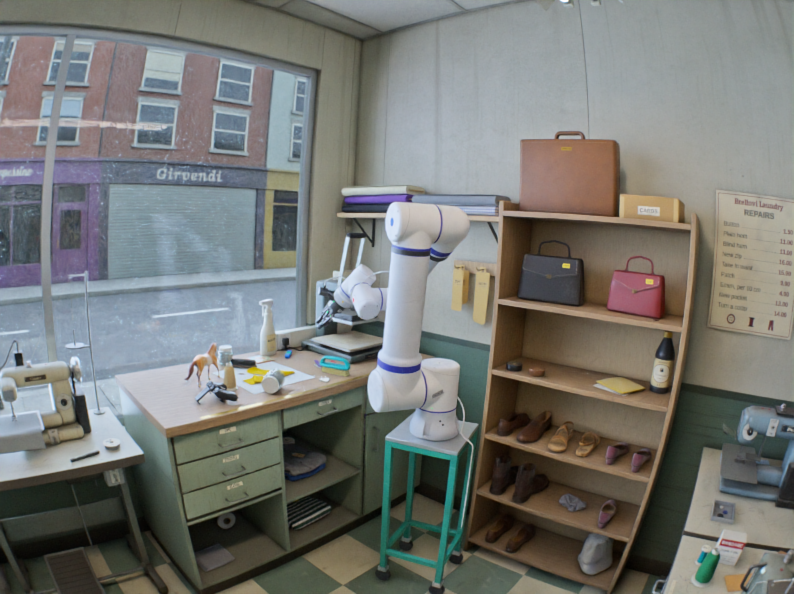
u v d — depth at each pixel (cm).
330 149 263.4
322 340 241.6
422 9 216.4
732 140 137.8
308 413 188.4
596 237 185.4
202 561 167.3
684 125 152.0
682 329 137.2
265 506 194.1
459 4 207.2
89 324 163.8
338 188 272.4
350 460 222.9
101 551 166.7
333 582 180.3
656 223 141.3
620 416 181.6
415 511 245.6
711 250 151.1
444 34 227.3
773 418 106.8
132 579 154.4
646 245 170.1
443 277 243.4
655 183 165.3
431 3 208.3
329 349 238.7
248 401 169.9
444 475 251.8
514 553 189.6
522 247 200.5
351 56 263.7
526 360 207.2
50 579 131.9
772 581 44.4
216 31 193.7
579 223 190.2
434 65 234.2
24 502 141.8
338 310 213.2
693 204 154.6
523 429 192.2
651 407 145.9
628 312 160.6
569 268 176.0
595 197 165.0
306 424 244.4
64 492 159.8
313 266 266.0
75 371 144.3
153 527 181.2
